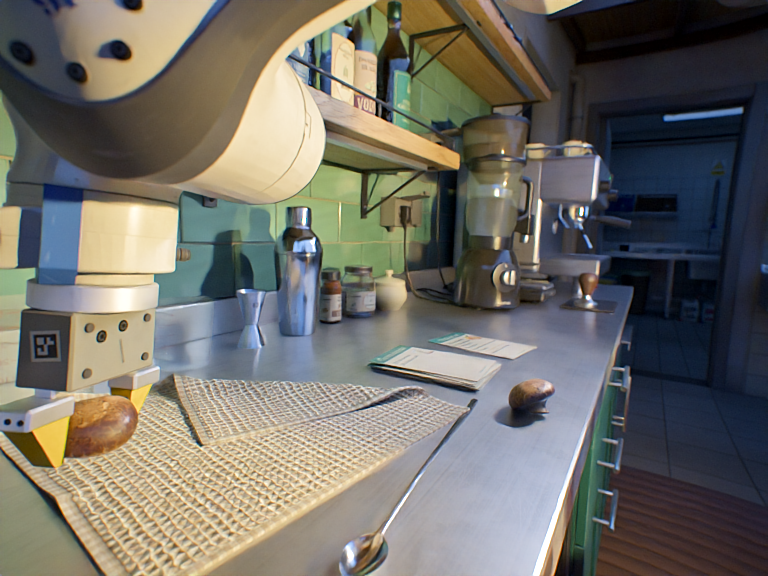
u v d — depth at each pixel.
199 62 0.162
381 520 0.291
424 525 0.287
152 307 0.298
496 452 0.385
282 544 0.266
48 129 0.172
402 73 0.973
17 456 0.357
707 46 3.194
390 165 1.008
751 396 3.196
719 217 6.230
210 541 0.263
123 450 0.364
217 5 0.162
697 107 3.327
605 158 3.900
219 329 0.754
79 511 0.290
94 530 0.273
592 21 3.100
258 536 0.271
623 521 1.730
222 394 0.481
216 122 0.175
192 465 0.344
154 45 0.157
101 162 0.177
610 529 0.958
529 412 0.474
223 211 0.752
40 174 0.248
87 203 0.252
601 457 1.126
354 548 0.259
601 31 3.285
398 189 1.057
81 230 0.252
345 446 0.381
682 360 4.050
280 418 0.426
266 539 0.270
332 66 0.758
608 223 1.531
